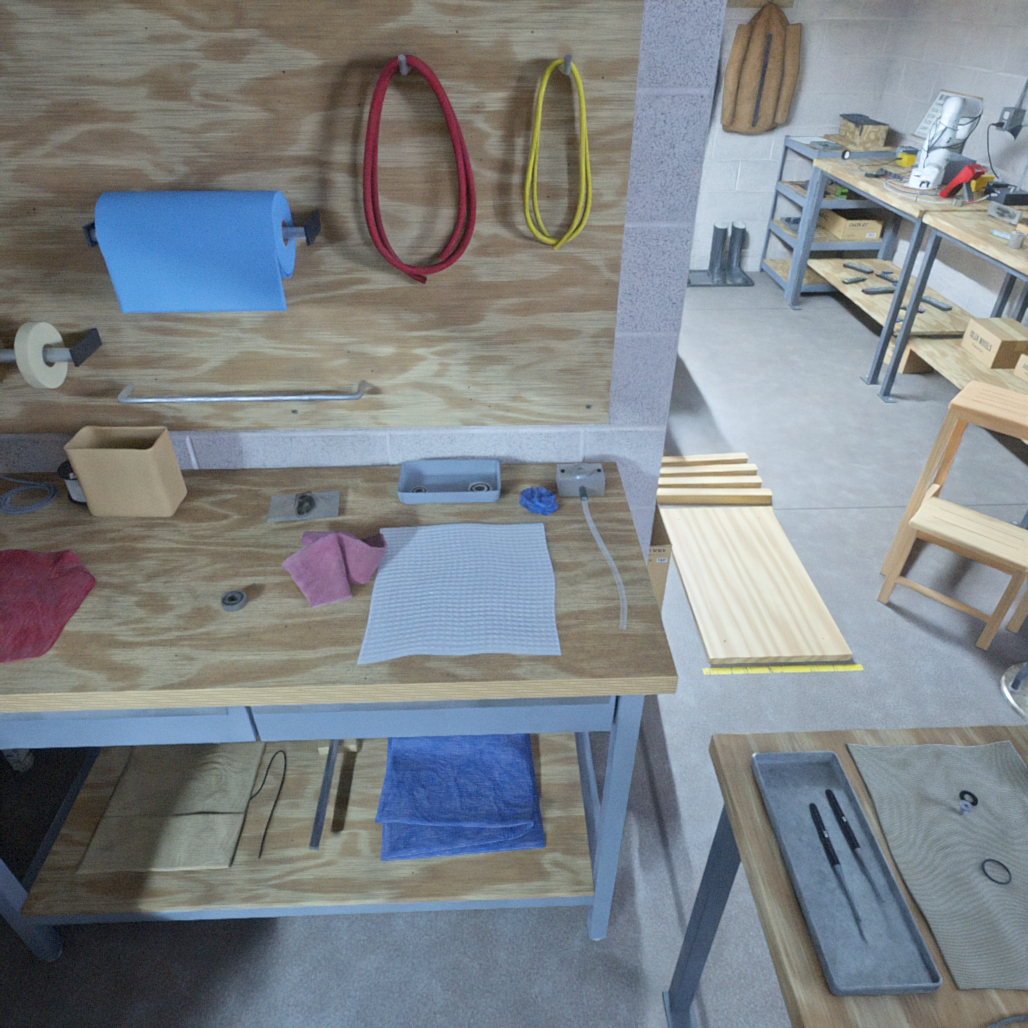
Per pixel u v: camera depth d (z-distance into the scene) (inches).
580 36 42.68
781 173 200.12
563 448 60.37
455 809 63.41
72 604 46.45
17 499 56.16
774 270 204.55
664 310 53.78
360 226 48.44
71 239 48.25
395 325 52.50
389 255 47.30
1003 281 143.03
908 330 140.49
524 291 51.40
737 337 174.86
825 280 197.46
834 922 33.56
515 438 59.65
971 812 38.14
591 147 46.16
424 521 53.88
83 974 61.22
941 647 91.96
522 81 43.91
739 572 102.14
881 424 139.60
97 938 63.55
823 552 107.58
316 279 50.37
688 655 90.81
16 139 44.72
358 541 48.57
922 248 174.47
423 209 47.96
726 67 181.61
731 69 180.77
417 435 59.17
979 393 92.66
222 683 41.21
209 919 64.86
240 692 41.07
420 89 43.96
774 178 201.63
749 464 124.32
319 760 68.24
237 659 42.70
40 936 59.58
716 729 81.68
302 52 42.64
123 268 43.87
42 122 44.24
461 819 62.47
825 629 93.00
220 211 42.82
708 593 98.56
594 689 42.02
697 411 143.86
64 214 47.33
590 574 48.98
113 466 51.71
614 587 47.91
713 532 109.72
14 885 56.50
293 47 42.48
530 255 49.95
